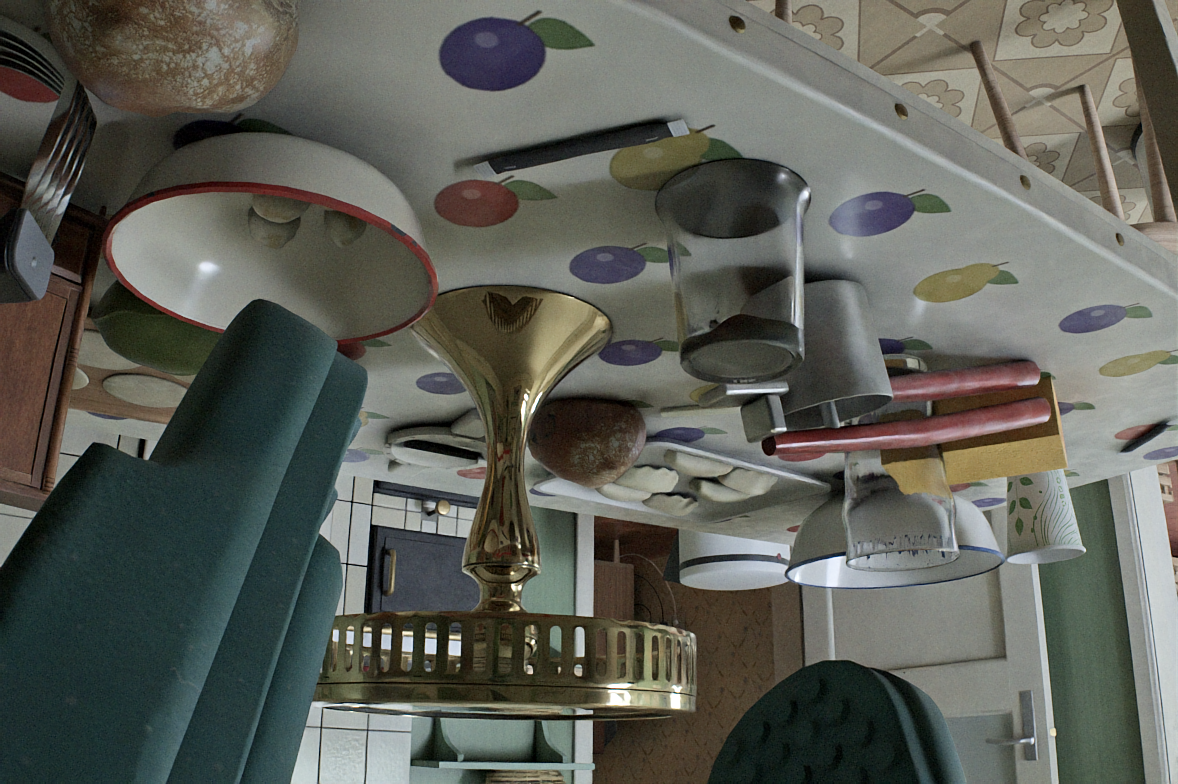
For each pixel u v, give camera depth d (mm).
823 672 98
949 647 3108
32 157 475
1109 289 612
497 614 497
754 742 100
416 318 529
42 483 465
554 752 2814
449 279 615
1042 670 2791
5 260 334
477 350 646
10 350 463
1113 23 1388
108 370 744
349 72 423
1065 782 2754
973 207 524
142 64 323
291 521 55
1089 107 1510
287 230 519
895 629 3308
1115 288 611
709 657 4326
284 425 60
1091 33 1414
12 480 451
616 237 564
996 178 511
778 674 3755
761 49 423
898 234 555
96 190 508
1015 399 768
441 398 820
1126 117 1610
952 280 607
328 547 57
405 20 392
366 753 2497
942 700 3063
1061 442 760
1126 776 2592
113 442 1882
